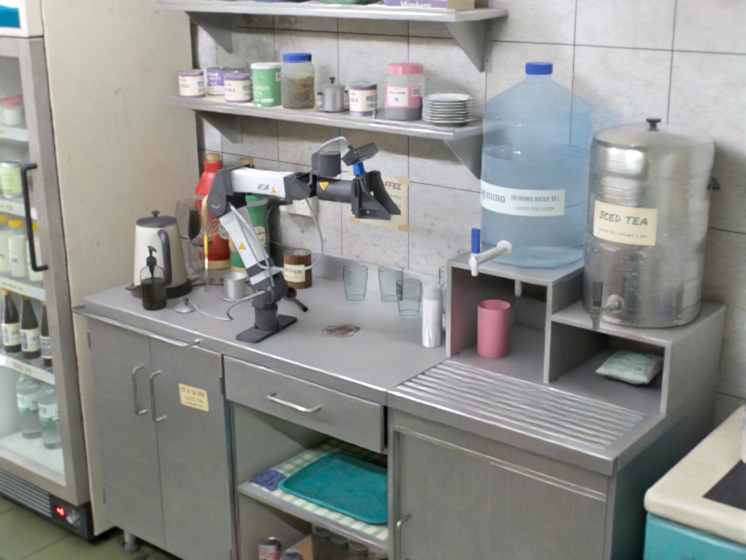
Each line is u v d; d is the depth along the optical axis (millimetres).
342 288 3170
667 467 2372
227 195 2731
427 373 2542
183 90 3183
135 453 3153
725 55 2353
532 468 2273
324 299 3074
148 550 3395
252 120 3317
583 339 2577
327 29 3041
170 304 3045
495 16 2616
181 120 3370
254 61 3250
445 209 2935
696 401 2432
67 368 3194
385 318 2913
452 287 2586
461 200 2894
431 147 2913
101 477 3377
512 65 2694
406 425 2472
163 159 3341
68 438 3255
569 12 2561
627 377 2428
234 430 2885
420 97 2751
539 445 2210
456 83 2811
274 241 3379
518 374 2526
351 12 2669
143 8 3174
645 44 2461
